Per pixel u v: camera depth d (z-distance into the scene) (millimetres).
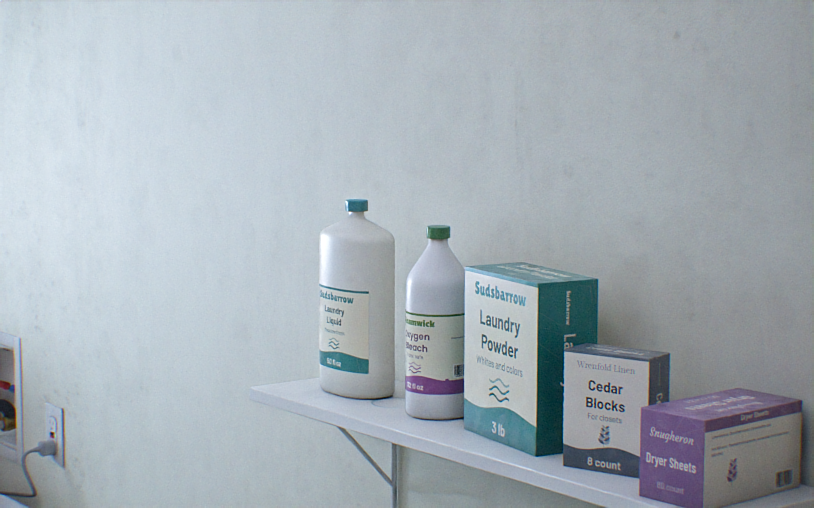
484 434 2329
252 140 2950
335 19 2744
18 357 3688
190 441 3184
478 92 2497
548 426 2229
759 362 2138
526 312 2223
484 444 2291
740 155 2135
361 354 2541
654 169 2246
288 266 2898
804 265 2073
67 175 3464
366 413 2468
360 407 2505
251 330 3000
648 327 2277
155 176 3204
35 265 3601
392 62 2643
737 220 2147
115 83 3289
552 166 2392
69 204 3467
